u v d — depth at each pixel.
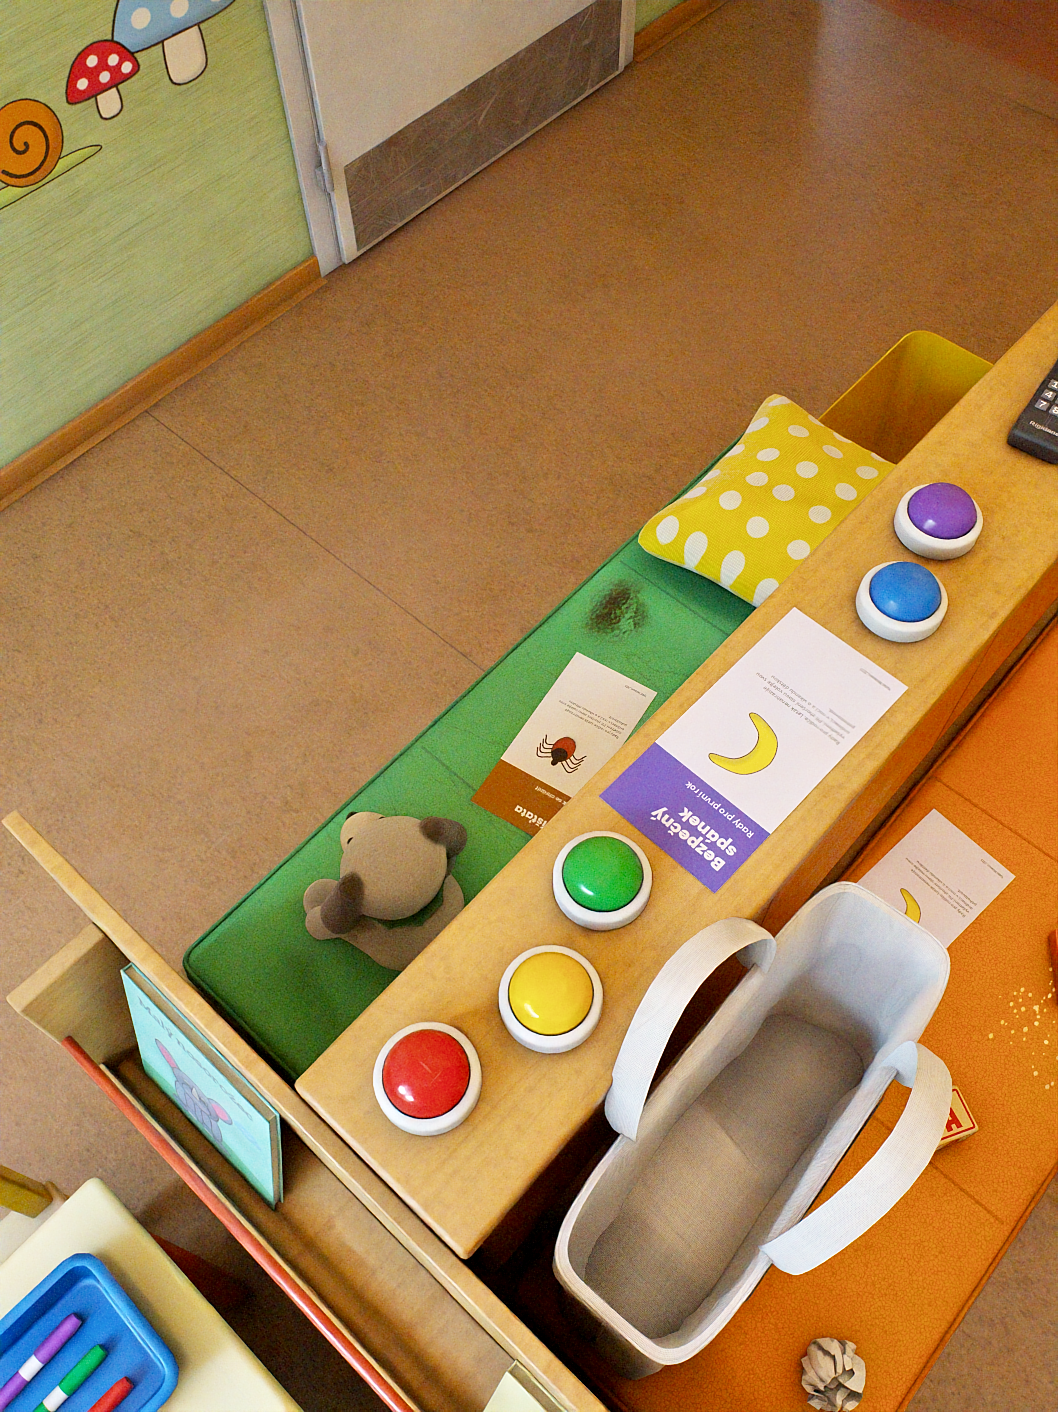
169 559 1.939
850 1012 0.994
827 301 2.223
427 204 2.356
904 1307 0.976
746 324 2.195
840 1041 1.050
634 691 1.277
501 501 1.990
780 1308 0.977
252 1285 1.395
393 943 1.041
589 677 1.287
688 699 0.834
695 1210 0.982
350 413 2.097
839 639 0.856
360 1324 0.962
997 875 1.165
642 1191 0.990
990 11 2.694
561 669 1.294
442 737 1.253
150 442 2.069
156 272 1.987
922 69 2.587
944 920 1.142
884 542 0.901
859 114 2.509
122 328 2.001
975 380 1.668
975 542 0.892
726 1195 0.987
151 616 1.882
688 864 0.770
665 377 2.130
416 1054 0.676
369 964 1.130
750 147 2.458
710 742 0.815
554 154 2.456
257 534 1.962
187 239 1.995
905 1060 0.753
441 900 1.032
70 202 1.790
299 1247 0.992
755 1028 0.966
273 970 1.128
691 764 0.807
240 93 1.907
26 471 2.007
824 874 1.103
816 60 2.609
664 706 0.832
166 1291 0.940
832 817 0.787
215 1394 0.904
